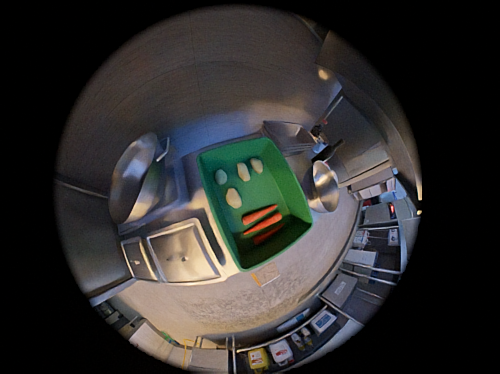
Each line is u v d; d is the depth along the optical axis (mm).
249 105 306
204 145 468
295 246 498
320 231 534
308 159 477
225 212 344
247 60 83
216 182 375
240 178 387
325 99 210
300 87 183
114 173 111
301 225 285
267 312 272
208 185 281
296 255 476
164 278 174
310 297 285
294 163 448
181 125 277
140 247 196
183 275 199
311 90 181
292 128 387
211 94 202
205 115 289
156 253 208
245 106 307
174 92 128
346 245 471
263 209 341
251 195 370
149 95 80
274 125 352
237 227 332
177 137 322
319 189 386
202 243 255
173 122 240
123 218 112
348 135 257
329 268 400
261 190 379
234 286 391
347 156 351
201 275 211
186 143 387
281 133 414
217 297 341
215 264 232
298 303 279
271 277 417
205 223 332
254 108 329
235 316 256
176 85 108
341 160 432
